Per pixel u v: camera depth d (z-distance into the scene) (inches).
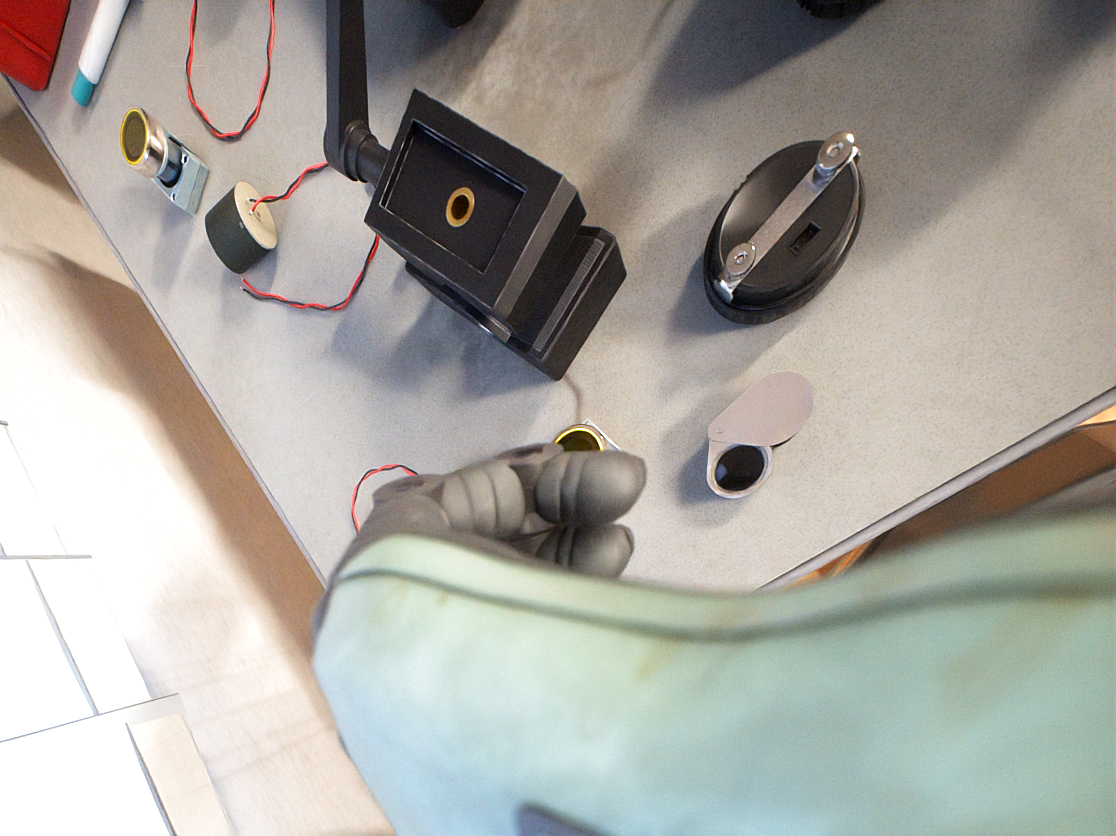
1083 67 6.66
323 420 13.45
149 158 12.14
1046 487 20.44
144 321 27.13
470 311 9.86
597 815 2.20
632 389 9.97
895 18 7.28
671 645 1.99
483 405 11.40
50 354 21.21
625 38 8.69
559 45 9.13
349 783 21.64
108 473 20.36
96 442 20.70
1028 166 7.07
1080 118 6.77
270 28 11.41
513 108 9.70
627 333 9.77
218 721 18.47
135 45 13.20
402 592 2.86
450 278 8.45
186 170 12.75
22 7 13.30
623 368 9.95
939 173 7.45
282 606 24.04
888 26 7.33
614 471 4.75
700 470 9.79
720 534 9.91
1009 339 7.55
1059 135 6.88
